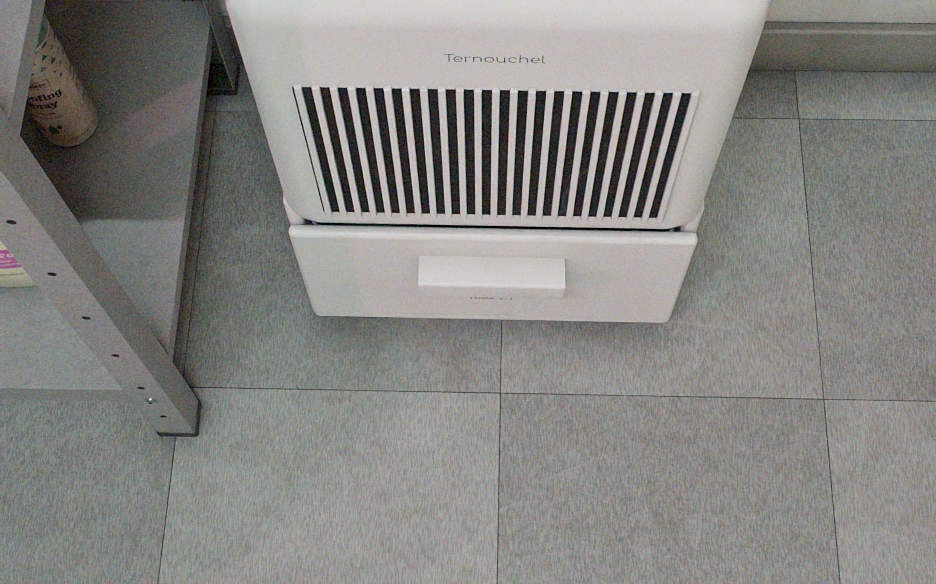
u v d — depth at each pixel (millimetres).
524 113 825
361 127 843
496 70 781
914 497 1129
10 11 748
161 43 1192
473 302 1121
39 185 760
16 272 1064
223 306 1215
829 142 1273
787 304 1204
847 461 1143
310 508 1136
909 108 1287
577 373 1181
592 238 1001
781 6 1228
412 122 836
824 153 1268
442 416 1167
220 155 1281
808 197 1249
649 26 737
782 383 1173
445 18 737
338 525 1129
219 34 1228
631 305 1117
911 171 1258
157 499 1142
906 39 1249
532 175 902
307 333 1202
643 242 1001
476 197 930
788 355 1184
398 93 807
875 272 1216
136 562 1120
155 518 1135
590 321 1201
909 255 1222
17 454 1161
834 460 1143
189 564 1118
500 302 1119
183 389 1112
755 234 1234
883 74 1303
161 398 1064
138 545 1125
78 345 1073
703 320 1200
